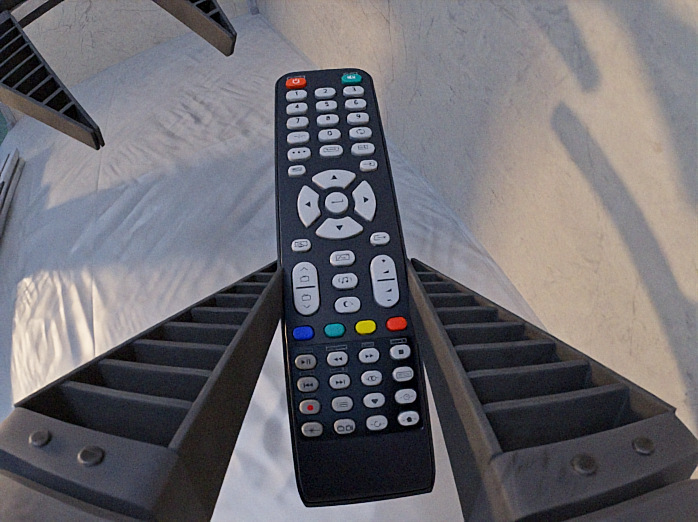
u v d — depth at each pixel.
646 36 0.113
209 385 0.065
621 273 0.191
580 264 0.226
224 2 0.791
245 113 0.511
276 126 0.165
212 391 0.065
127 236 0.389
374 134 0.164
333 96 0.171
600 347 0.227
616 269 0.194
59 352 0.304
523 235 0.278
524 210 0.266
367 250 0.145
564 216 0.226
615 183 0.174
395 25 0.317
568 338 0.262
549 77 0.187
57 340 0.312
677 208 0.137
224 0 0.786
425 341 0.104
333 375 0.127
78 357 0.301
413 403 0.125
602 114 0.163
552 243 0.248
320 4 0.455
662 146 0.133
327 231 0.145
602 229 0.196
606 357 0.223
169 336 0.092
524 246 0.282
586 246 0.215
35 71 0.110
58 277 0.362
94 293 0.345
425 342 0.104
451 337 0.090
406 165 0.415
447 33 0.256
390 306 0.136
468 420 0.060
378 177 0.156
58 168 0.504
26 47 0.109
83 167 0.490
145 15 0.718
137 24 0.725
